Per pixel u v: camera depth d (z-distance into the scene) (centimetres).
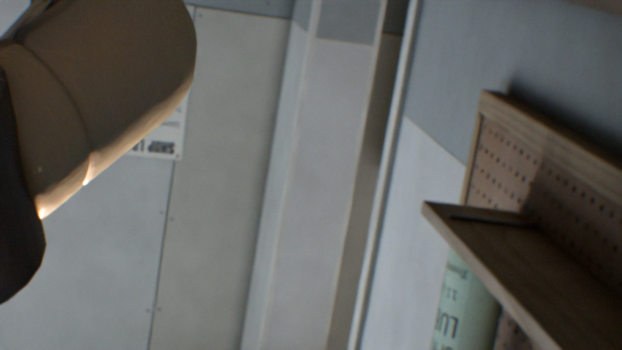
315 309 333.5
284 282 330.9
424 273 189.5
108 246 370.9
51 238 368.9
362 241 377.1
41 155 9.9
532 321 103.5
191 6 355.2
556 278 117.0
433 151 192.7
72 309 374.9
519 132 144.9
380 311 213.7
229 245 374.0
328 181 324.9
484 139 158.9
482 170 158.6
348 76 318.4
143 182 366.9
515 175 145.8
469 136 175.2
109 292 374.6
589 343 99.1
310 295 332.4
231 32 358.0
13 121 9.7
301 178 324.1
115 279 373.7
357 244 377.3
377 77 364.8
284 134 345.6
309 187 324.9
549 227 133.2
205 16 356.2
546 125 137.6
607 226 118.5
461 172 176.9
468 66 179.7
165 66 10.8
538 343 101.6
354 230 376.1
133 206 368.5
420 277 191.4
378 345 212.2
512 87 159.4
